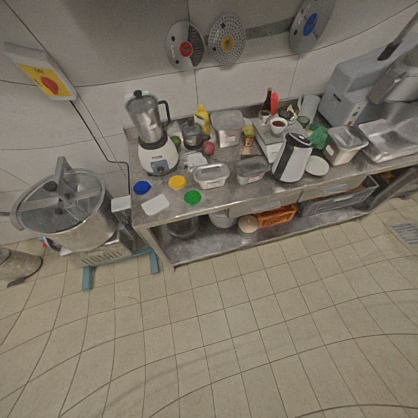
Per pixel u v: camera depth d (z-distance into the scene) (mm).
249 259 1769
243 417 1276
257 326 1501
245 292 1630
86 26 897
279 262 1750
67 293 1653
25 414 1379
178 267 1748
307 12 1029
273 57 1148
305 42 1107
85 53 947
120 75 1031
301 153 940
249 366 1375
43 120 1122
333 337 1453
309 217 1744
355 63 1163
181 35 949
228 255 1792
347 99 1159
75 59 957
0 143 1195
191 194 1073
